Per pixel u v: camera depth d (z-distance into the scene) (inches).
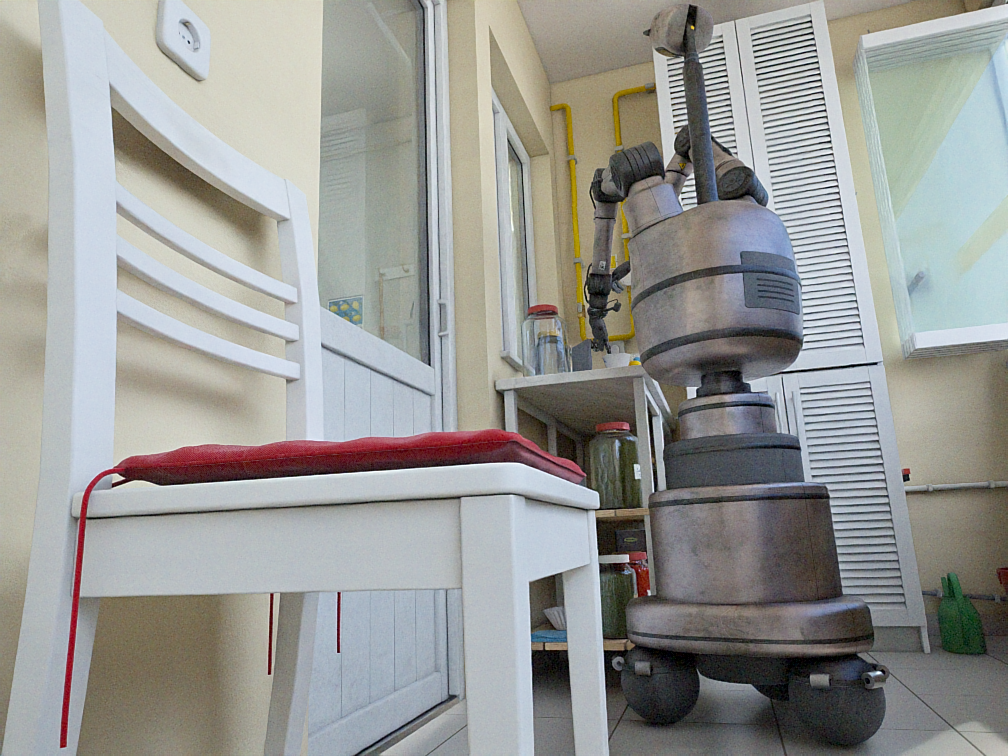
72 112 24.23
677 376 65.80
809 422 96.02
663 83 112.09
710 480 59.11
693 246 61.74
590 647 29.84
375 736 56.20
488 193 86.97
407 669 64.18
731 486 56.69
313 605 34.54
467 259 82.81
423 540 18.56
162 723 29.82
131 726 28.30
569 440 119.24
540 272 124.66
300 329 36.99
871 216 114.34
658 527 61.37
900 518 89.94
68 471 21.66
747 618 53.30
